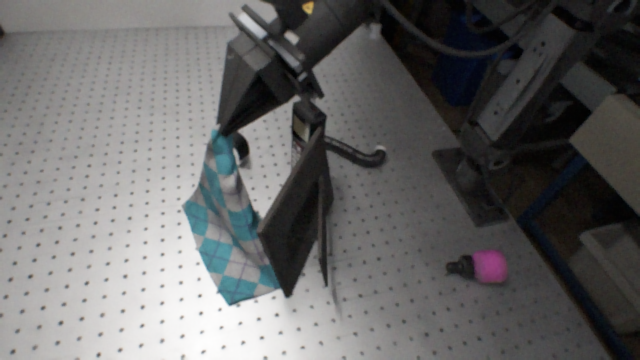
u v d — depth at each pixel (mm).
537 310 537
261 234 394
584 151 1124
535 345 500
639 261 1409
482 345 491
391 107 831
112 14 879
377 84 887
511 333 508
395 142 751
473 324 510
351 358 460
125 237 531
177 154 652
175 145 667
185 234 547
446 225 623
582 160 1154
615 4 380
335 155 703
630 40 1335
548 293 558
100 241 521
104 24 891
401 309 512
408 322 501
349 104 818
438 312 516
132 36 894
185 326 459
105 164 622
